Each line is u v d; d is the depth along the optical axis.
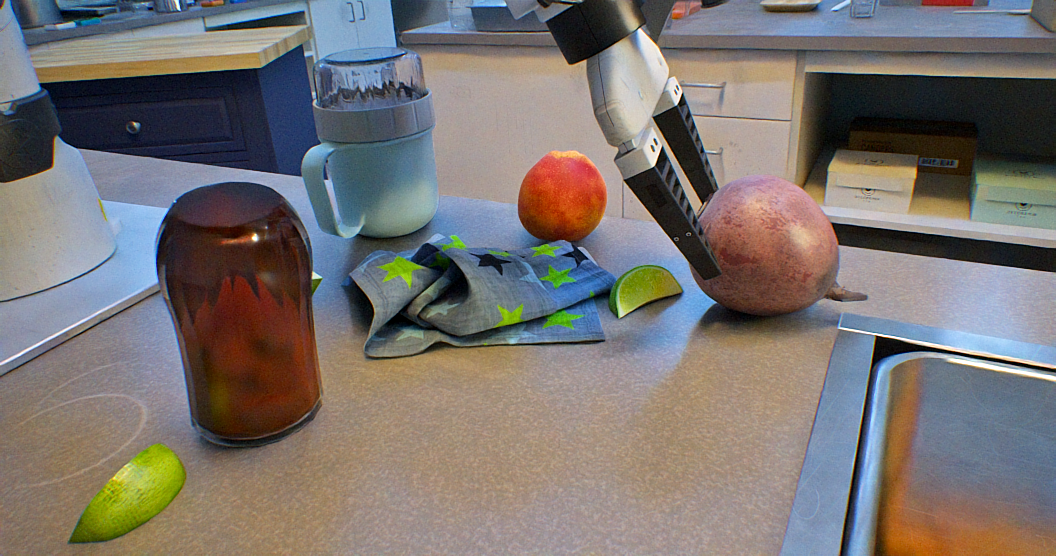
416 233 0.644
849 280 0.514
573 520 0.324
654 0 0.408
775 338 0.450
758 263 0.430
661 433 0.375
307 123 2.176
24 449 0.395
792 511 0.317
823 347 0.438
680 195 0.415
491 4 1.948
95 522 0.327
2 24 0.527
